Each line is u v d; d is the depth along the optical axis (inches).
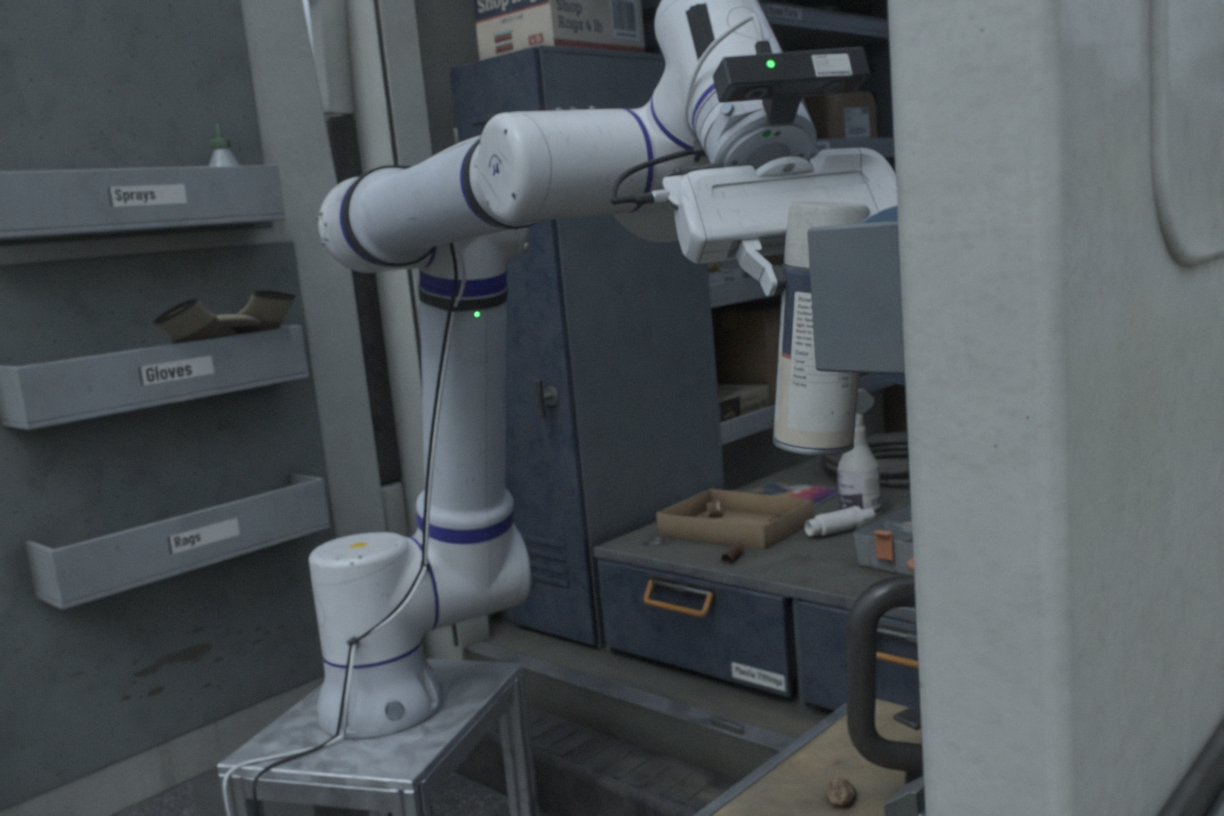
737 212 34.23
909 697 70.66
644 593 85.76
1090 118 14.12
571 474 88.98
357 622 64.77
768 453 118.33
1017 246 13.77
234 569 81.49
